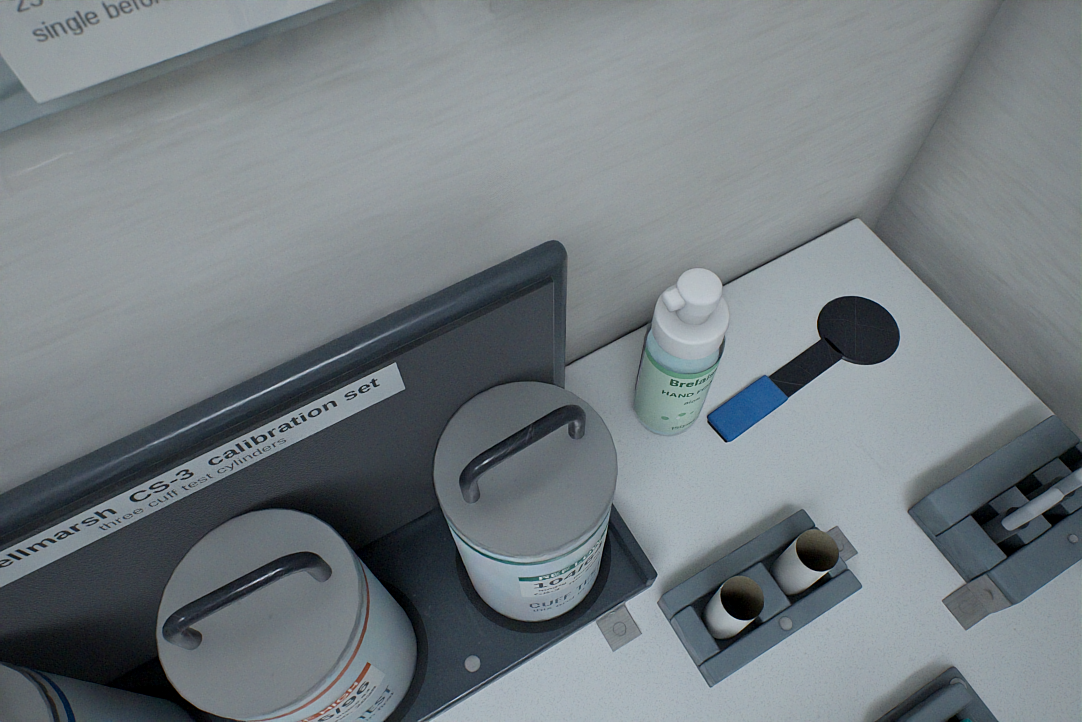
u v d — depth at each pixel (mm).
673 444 561
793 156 527
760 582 487
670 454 557
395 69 304
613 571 504
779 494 541
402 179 353
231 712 318
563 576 399
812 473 548
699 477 548
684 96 413
